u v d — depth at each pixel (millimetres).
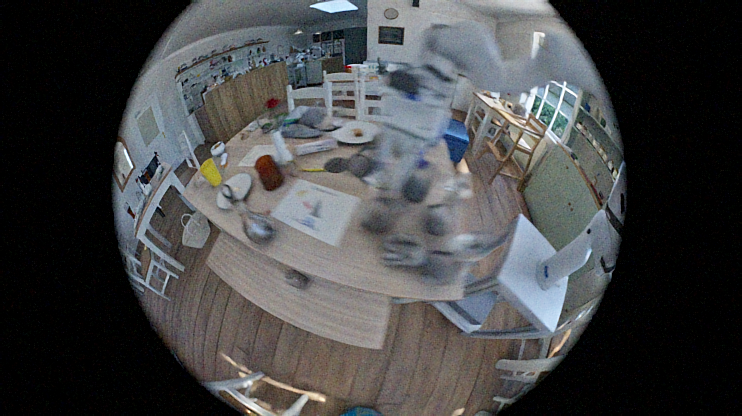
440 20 1919
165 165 619
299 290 496
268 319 672
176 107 1291
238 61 2583
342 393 363
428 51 167
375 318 443
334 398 322
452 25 120
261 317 673
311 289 504
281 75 2997
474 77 180
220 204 379
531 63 97
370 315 451
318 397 309
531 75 108
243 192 422
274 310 423
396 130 260
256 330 589
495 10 886
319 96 914
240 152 596
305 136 630
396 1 1775
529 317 191
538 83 100
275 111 2965
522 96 1513
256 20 1810
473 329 541
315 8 2353
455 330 652
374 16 2187
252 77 2179
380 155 281
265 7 1298
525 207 1293
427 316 751
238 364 314
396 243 343
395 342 647
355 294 504
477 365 404
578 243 125
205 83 1427
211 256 508
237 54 2395
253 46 2736
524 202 1344
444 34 139
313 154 560
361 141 595
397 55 2893
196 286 628
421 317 750
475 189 1472
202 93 1468
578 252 114
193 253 826
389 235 359
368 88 1015
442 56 175
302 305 457
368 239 352
